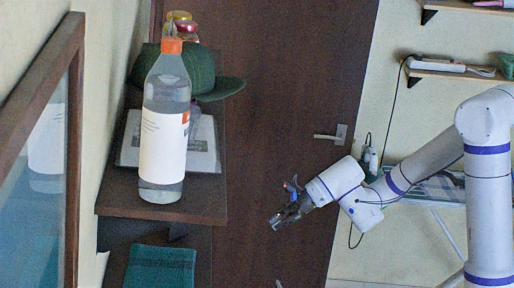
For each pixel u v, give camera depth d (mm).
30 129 616
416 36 3464
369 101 3599
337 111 3364
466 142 2264
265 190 3571
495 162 2225
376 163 3382
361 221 2601
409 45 3482
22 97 614
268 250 3698
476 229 2301
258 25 3263
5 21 588
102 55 1239
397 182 2632
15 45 629
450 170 3593
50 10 765
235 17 3264
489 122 2174
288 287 3765
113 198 1345
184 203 1350
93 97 1172
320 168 3485
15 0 614
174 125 1274
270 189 3565
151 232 1413
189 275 1644
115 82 1494
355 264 3973
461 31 3448
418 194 3334
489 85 3550
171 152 1294
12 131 556
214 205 1353
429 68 3373
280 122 3424
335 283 4017
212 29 3300
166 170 1306
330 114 3374
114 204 1325
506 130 2216
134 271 1640
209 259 1725
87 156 1164
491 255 2295
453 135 2449
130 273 1633
